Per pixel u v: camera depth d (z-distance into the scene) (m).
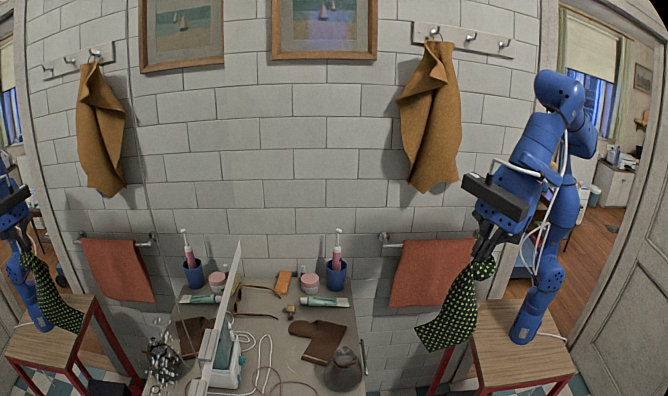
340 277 1.179
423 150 1.004
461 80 0.983
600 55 3.037
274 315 1.102
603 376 1.333
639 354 1.082
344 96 1.008
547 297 0.882
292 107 1.021
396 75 0.979
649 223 1.147
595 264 2.604
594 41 2.959
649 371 0.958
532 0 0.834
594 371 1.434
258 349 0.969
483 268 0.579
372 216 1.201
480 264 0.582
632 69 3.074
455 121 0.922
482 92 1.000
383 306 1.402
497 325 1.085
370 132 1.063
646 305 1.116
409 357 1.582
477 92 1.001
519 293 2.372
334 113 1.032
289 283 1.250
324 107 1.022
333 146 1.081
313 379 0.877
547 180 0.481
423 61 0.884
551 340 0.979
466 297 0.602
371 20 0.879
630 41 2.715
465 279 0.591
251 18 0.884
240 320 1.074
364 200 1.172
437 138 0.952
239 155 1.084
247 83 0.978
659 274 1.038
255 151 1.080
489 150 1.095
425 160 1.007
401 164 1.115
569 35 2.970
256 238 1.229
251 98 1.000
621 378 1.175
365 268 1.305
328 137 1.067
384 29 0.911
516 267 2.391
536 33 0.891
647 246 1.156
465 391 1.408
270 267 1.290
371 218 1.205
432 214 1.205
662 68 0.913
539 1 0.832
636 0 0.742
